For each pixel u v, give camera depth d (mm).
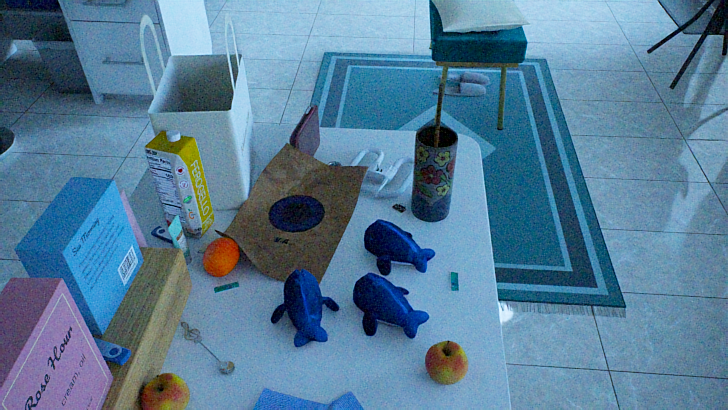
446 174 1034
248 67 3116
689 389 1685
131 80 2736
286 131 1333
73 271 722
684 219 2221
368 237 1011
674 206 2277
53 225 733
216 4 3735
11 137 2607
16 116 2754
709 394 1673
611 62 3152
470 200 1152
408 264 1013
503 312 1889
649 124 2704
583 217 2222
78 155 2526
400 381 851
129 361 772
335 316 939
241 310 948
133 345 790
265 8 3690
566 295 1936
